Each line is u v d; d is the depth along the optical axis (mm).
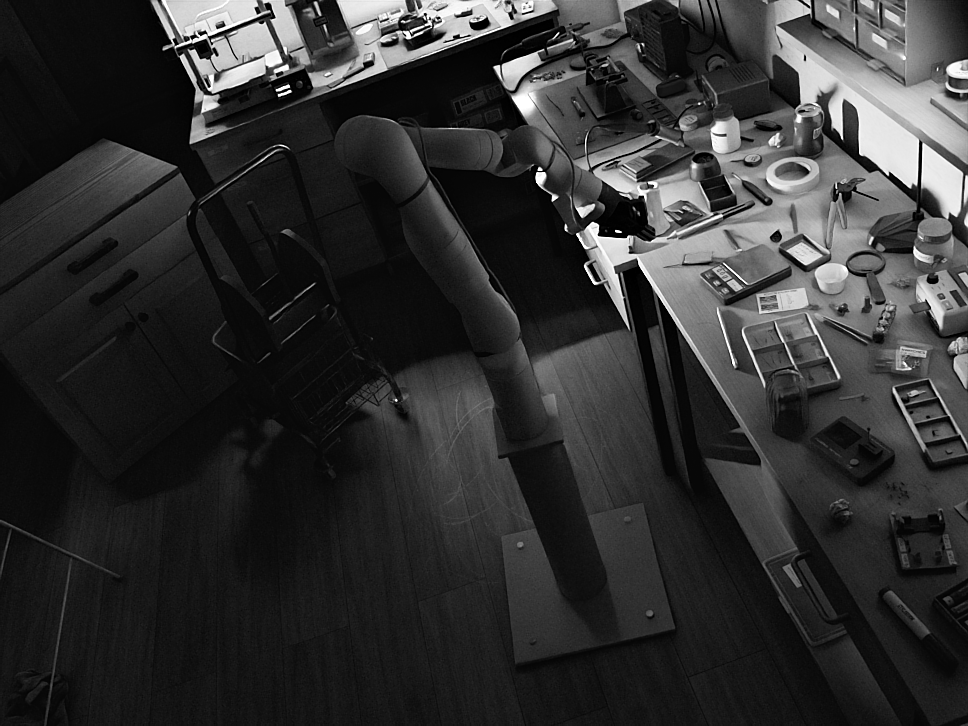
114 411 2967
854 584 1236
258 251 3276
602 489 2460
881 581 1227
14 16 5279
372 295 3428
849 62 1462
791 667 1956
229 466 2943
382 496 2662
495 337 1643
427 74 3509
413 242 1494
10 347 2657
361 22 3364
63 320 2745
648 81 2493
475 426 2769
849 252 1731
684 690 1986
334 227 3283
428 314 3245
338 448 2864
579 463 2549
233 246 4007
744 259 1760
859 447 1368
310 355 2652
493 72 3251
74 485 3093
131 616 2584
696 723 1925
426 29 3020
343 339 2735
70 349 2791
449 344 3090
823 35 1552
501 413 1810
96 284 2782
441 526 2519
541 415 1829
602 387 2742
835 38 1528
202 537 2740
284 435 2980
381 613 2360
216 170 3050
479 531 2470
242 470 2912
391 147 1369
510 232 3483
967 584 1170
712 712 1932
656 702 1984
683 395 2125
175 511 2857
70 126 5783
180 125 5264
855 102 1924
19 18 5306
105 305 2825
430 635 2270
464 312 1601
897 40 1338
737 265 1753
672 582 2193
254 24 3283
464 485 2607
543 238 3394
